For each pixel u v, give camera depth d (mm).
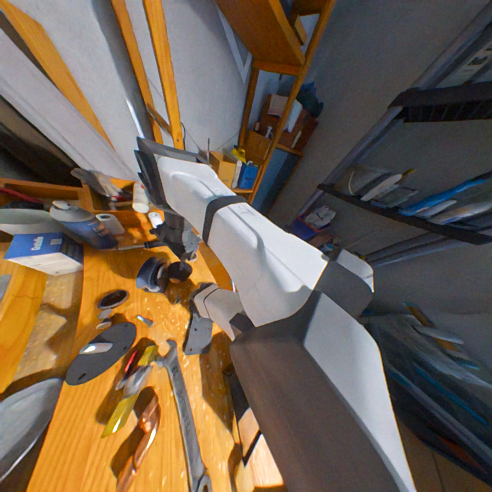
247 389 98
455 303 1199
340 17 1276
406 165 1136
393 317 1295
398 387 1053
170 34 809
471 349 1248
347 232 1450
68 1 691
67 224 362
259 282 63
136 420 272
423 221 902
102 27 730
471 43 1001
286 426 62
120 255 450
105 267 414
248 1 668
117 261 434
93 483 247
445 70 979
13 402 292
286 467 77
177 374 303
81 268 429
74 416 267
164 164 116
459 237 857
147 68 818
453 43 810
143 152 137
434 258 1170
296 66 830
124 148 936
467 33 794
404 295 1333
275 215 2132
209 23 861
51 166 731
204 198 97
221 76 982
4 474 257
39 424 286
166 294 403
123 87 813
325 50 1341
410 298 1319
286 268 62
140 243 503
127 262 439
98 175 587
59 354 328
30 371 315
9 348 312
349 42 1269
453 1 1030
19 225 391
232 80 1027
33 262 366
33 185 559
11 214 417
